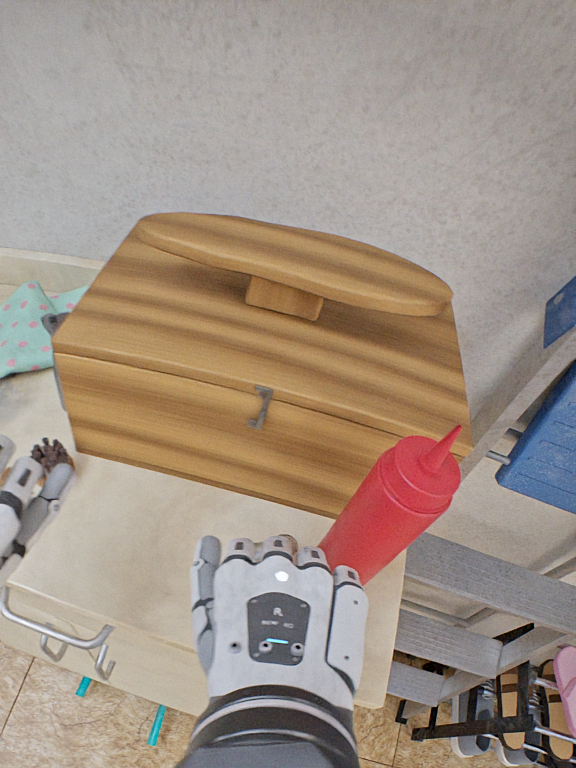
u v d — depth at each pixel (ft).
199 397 1.083
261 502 1.396
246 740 0.406
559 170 0.995
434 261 1.268
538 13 0.847
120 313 1.086
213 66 1.034
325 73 0.981
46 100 1.215
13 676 3.965
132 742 3.753
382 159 1.086
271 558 0.749
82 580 1.270
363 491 0.909
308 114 1.056
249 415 1.088
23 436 1.486
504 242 1.147
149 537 1.334
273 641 0.619
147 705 3.899
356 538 0.976
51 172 1.415
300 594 0.690
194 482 1.421
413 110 0.985
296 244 0.983
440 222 1.166
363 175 1.135
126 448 1.362
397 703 3.922
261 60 0.997
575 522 1.983
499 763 3.652
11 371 1.557
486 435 1.424
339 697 0.545
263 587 0.707
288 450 1.159
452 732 3.177
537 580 2.053
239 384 1.007
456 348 1.094
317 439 1.088
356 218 1.248
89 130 1.256
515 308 1.288
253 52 0.990
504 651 2.599
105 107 1.187
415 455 0.800
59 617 1.792
